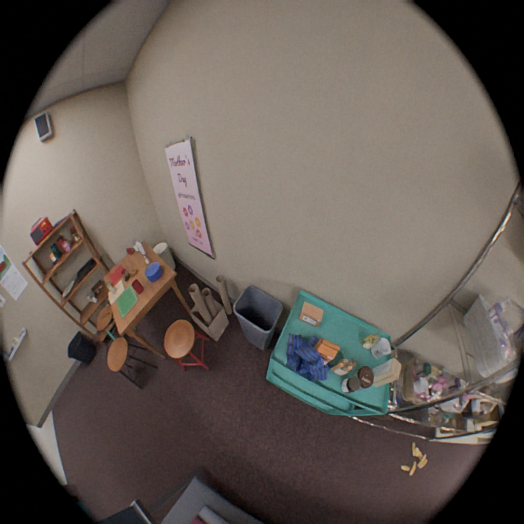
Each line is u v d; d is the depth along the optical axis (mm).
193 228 1309
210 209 1062
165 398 1027
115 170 1028
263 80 382
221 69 395
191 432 868
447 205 235
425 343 541
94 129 562
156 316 1639
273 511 433
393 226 443
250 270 1216
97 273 1157
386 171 360
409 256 445
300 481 613
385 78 174
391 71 145
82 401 587
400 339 675
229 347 1476
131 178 1275
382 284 606
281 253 917
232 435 905
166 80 500
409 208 362
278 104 430
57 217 496
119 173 1093
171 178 1060
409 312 556
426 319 475
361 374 508
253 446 849
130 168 1206
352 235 590
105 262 1252
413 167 280
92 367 933
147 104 689
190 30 244
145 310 974
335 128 386
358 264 645
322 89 318
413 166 279
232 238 1111
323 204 597
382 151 331
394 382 473
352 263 664
